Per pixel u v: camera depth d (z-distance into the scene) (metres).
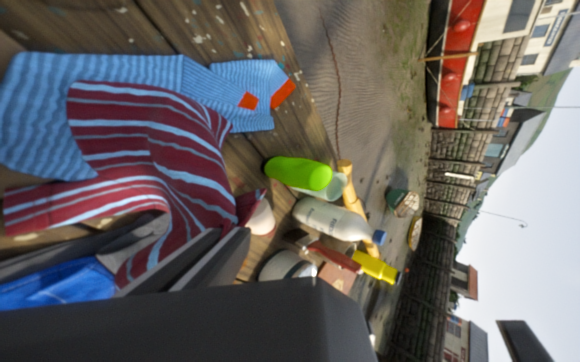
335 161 0.578
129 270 0.113
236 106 0.260
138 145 0.178
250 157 0.329
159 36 0.208
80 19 0.164
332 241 0.566
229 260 0.072
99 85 0.157
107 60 0.169
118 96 0.164
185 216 0.141
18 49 0.136
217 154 0.151
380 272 0.710
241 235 0.089
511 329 0.143
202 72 0.243
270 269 0.380
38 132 0.141
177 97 0.177
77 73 0.154
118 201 0.199
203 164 0.131
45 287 0.159
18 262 0.156
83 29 0.167
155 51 0.207
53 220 0.168
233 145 0.299
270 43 0.323
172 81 0.206
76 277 0.172
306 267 0.383
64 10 0.157
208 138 0.160
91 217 0.187
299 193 0.459
